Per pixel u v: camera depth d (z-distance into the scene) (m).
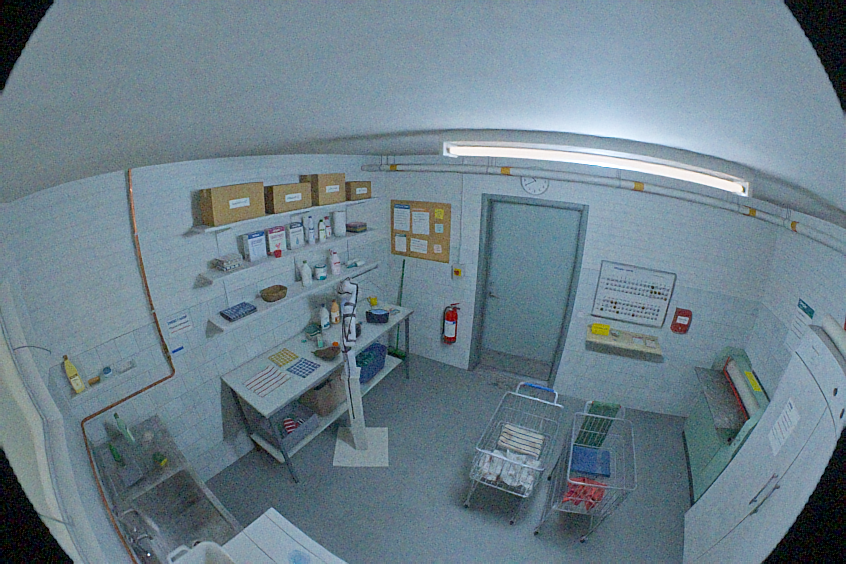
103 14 0.078
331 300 3.050
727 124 0.328
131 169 1.204
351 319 2.060
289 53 0.308
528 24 0.233
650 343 2.356
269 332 2.399
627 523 1.436
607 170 2.339
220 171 1.777
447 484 2.105
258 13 0.192
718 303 2.008
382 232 3.646
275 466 2.135
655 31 0.169
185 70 0.272
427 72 0.429
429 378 3.516
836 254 0.549
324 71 0.401
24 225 0.588
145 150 0.783
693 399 2.283
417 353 3.993
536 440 1.962
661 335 2.403
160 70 0.242
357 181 2.821
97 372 1.088
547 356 3.288
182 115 0.490
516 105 0.621
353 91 0.539
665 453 1.988
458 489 2.052
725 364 1.756
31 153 0.225
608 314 2.614
